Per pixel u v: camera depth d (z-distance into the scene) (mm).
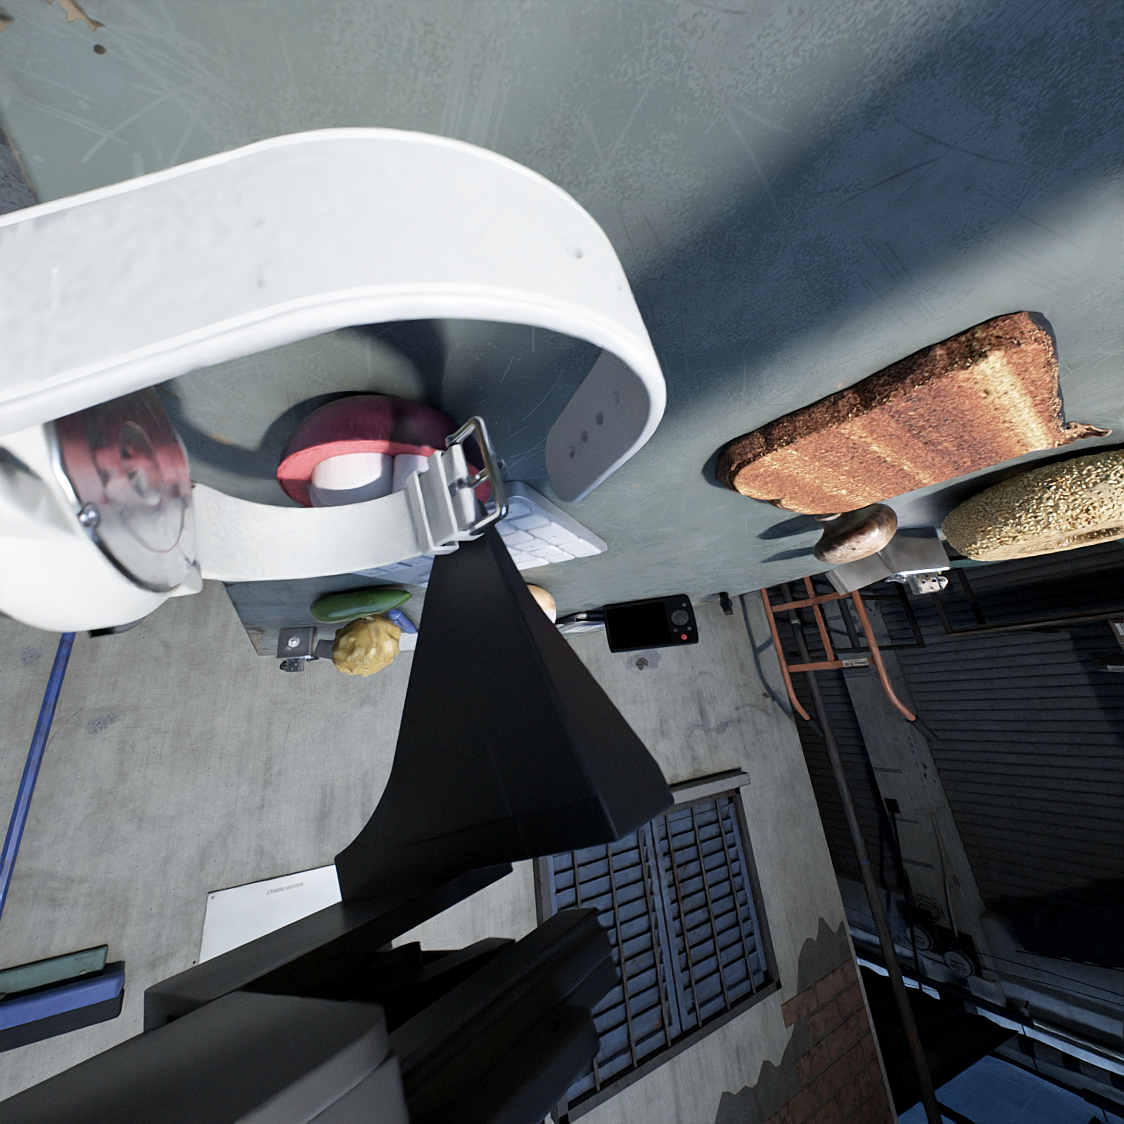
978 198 92
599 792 74
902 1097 1802
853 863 3638
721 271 104
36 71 62
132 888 954
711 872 1621
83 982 847
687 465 199
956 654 3200
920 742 3260
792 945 1700
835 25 65
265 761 1142
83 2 56
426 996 75
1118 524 216
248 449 157
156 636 1127
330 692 1268
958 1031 2199
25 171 75
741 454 178
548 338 120
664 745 1747
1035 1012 2599
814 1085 1536
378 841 112
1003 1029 2239
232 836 1061
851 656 3606
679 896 1510
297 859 1103
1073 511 210
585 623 563
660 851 1553
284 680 1225
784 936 1697
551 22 62
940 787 3180
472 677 94
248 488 184
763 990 1527
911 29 66
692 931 1504
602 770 78
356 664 425
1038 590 2867
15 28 58
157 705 1081
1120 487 200
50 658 1020
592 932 67
